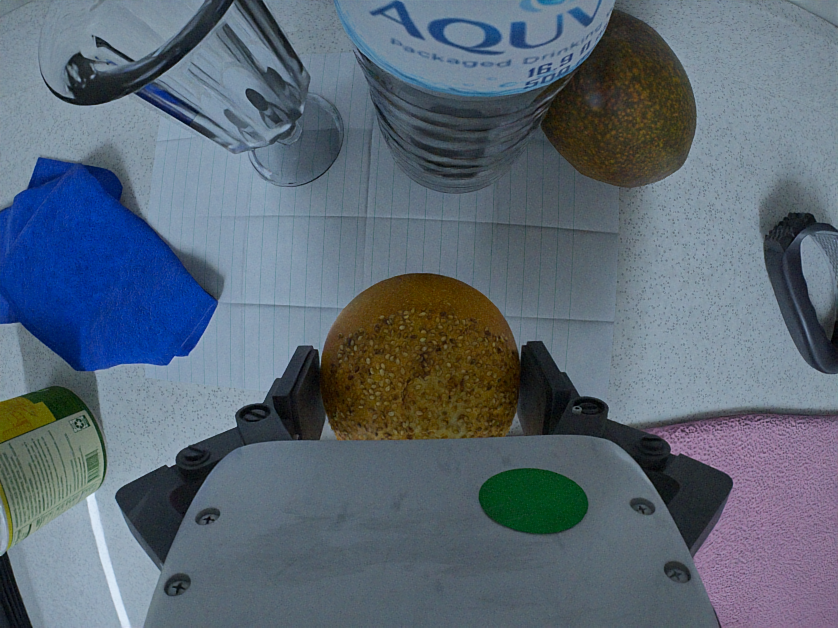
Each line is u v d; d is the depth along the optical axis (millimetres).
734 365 237
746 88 225
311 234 233
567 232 232
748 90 225
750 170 229
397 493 86
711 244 232
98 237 217
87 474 220
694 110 165
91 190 208
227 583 63
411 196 232
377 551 71
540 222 232
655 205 231
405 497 85
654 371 237
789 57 175
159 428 242
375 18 75
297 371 150
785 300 217
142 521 94
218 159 231
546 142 229
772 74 200
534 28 70
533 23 69
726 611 246
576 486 87
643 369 237
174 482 109
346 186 232
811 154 227
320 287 235
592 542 72
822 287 233
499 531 75
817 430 235
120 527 248
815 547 243
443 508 82
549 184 231
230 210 233
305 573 66
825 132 225
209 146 230
